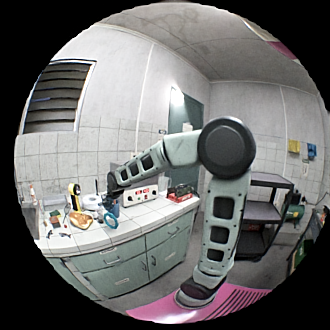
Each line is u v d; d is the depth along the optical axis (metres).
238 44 0.949
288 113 1.479
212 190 0.249
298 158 1.440
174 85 1.607
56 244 0.282
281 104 1.541
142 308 0.229
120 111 1.117
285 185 0.899
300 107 1.250
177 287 0.824
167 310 0.238
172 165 0.306
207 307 0.245
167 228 0.886
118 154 1.180
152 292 0.718
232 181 0.226
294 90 1.240
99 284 0.407
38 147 0.530
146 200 1.007
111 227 0.598
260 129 1.897
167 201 1.077
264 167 1.898
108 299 0.421
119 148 1.180
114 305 0.365
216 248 0.245
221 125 0.222
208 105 2.398
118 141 1.160
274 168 1.775
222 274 0.234
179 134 0.293
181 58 1.577
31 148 0.459
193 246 1.566
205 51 1.352
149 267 0.783
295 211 1.195
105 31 0.584
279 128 1.656
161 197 1.151
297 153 1.450
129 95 1.150
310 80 0.597
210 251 0.271
